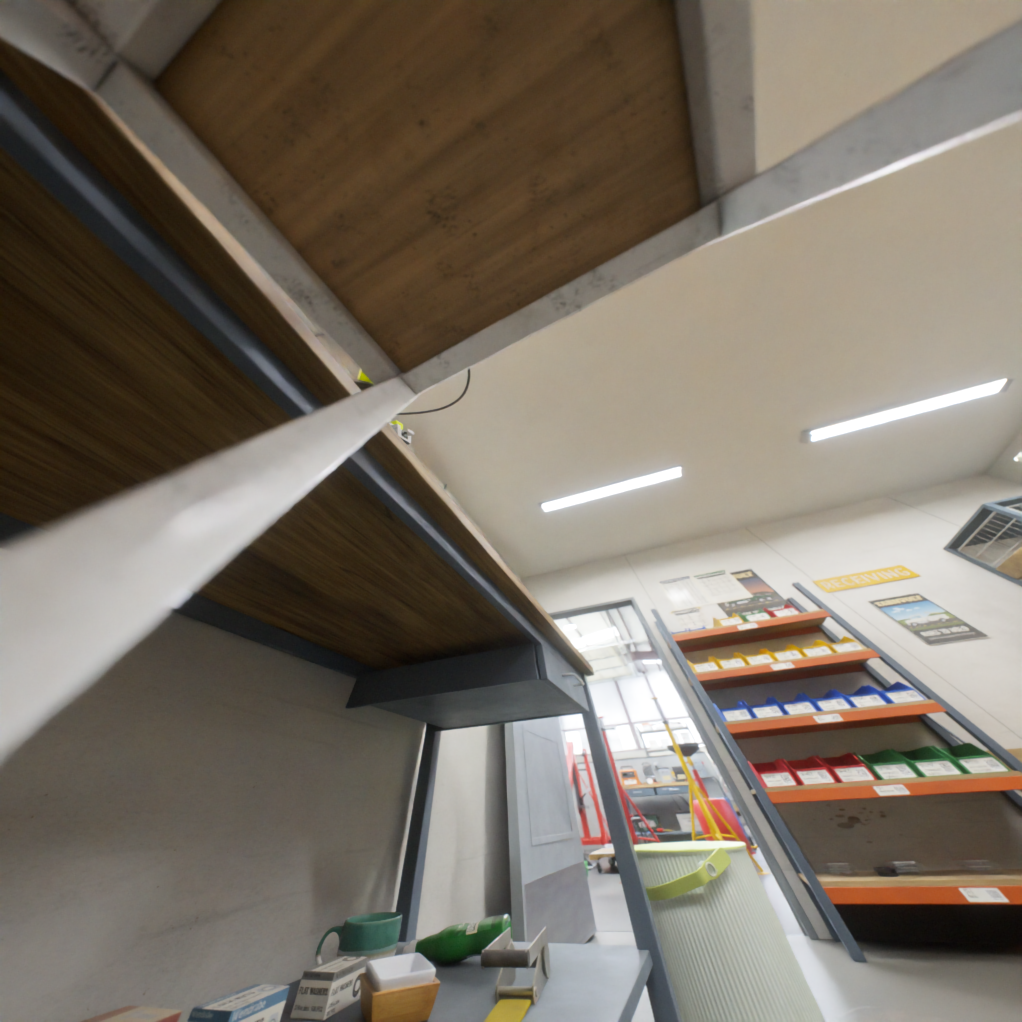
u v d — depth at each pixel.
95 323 0.319
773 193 0.204
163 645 0.641
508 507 2.811
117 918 0.469
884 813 1.462
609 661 10.264
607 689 14.329
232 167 0.239
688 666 2.012
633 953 0.623
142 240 0.255
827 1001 0.863
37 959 0.407
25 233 0.270
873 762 1.588
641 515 2.956
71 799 0.476
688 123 0.232
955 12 1.124
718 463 2.548
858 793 1.365
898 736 1.647
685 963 0.710
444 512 0.531
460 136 0.232
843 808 1.513
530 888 1.140
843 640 1.948
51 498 0.477
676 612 2.640
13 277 0.290
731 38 0.192
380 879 0.832
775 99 1.247
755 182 0.210
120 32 0.183
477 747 1.473
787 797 1.422
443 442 2.307
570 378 2.007
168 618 0.666
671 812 4.734
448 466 2.463
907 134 0.140
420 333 0.324
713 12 0.186
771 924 0.740
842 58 1.184
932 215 1.514
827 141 0.165
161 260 0.263
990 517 2.009
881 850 1.385
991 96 0.116
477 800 1.316
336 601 0.724
